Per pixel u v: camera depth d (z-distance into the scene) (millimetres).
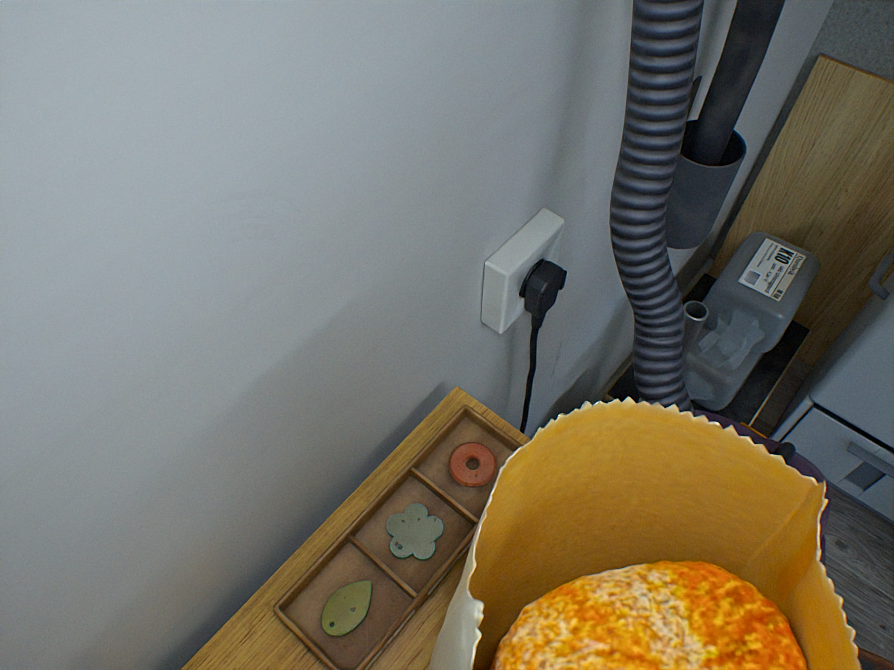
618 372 1372
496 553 253
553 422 210
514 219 525
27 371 245
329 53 277
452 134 386
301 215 319
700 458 227
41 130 202
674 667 178
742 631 187
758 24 578
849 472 1244
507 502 226
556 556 292
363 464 556
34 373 248
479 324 591
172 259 271
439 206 420
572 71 463
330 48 276
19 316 230
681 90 388
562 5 404
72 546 319
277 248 319
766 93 1034
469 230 472
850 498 1309
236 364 343
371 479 522
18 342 236
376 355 464
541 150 494
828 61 1100
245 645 453
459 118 382
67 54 196
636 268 468
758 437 891
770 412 1419
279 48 255
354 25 279
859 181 1180
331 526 500
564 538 281
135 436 312
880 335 1015
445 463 526
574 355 973
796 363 1491
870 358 1054
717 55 717
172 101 232
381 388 501
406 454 535
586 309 876
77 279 241
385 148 343
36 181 209
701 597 192
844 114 1132
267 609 466
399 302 448
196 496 381
